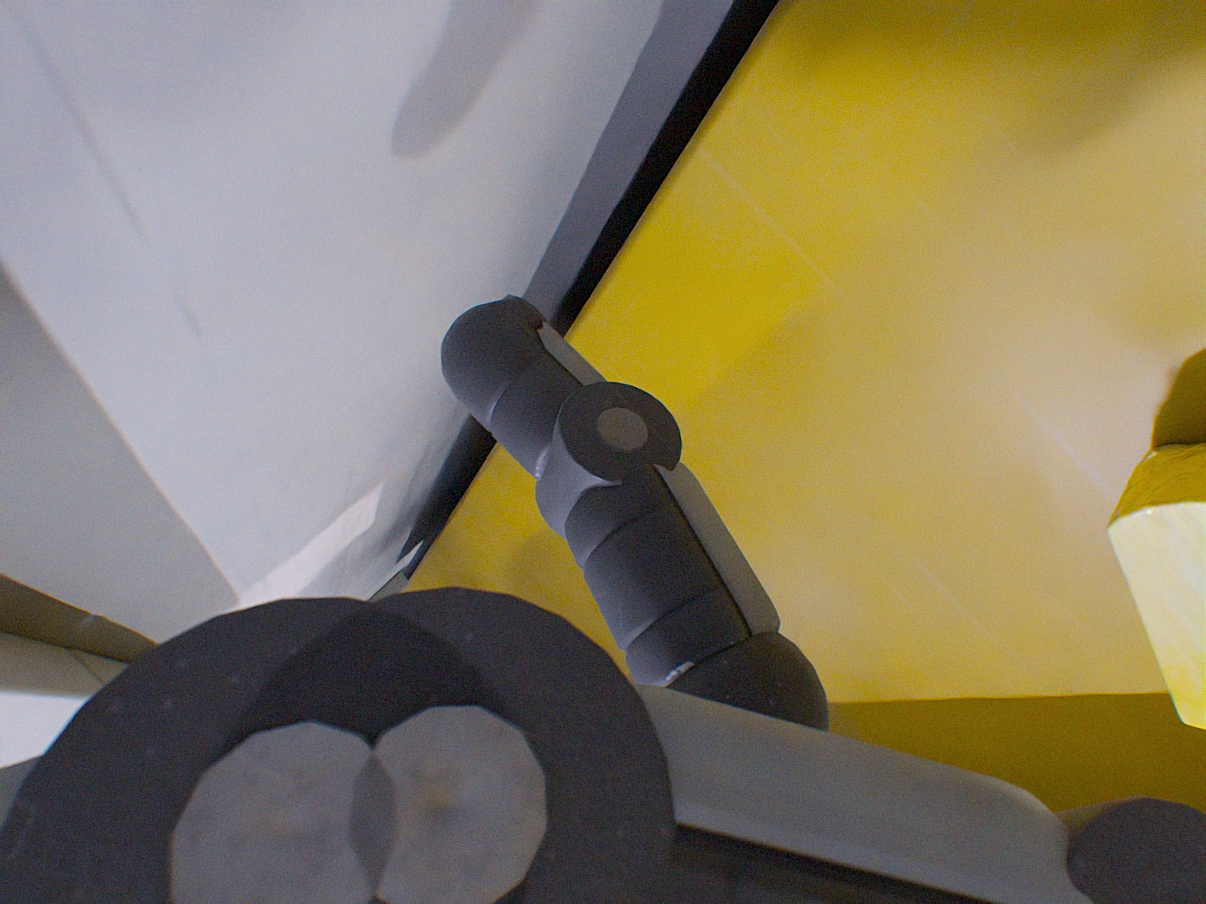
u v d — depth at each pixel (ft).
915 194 0.358
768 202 0.415
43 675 0.382
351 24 0.240
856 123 0.354
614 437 0.279
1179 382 0.335
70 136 0.192
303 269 0.342
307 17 0.223
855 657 0.672
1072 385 0.369
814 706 0.237
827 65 0.345
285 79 0.236
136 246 0.244
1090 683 0.497
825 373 0.471
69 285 0.234
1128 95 0.280
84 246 0.226
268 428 0.467
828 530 0.575
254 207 0.276
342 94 0.264
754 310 0.476
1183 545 0.311
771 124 0.383
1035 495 0.427
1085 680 0.498
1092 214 0.314
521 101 0.379
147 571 0.502
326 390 0.494
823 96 0.356
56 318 0.241
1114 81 0.280
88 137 0.197
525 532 1.027
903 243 0.378
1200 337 0.317
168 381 0.327
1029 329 0.364
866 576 0.582
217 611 0.765
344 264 0.370
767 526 0.627
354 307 0.422
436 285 0.499
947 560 0.510
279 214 0.292
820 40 0.340
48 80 0.176
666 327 0.544
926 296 0.389
